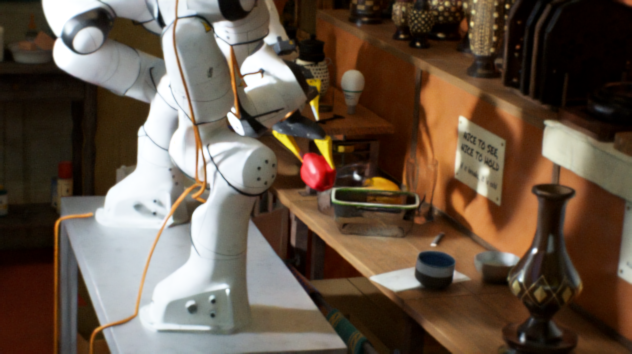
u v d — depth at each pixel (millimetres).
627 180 2893
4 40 5611
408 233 3575
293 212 3762
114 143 5854
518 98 3411
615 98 3083
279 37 3578
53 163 5795
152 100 3619
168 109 3596
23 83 5362
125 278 3308
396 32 4057
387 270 3306
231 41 3059
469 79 3591
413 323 3136
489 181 3465
